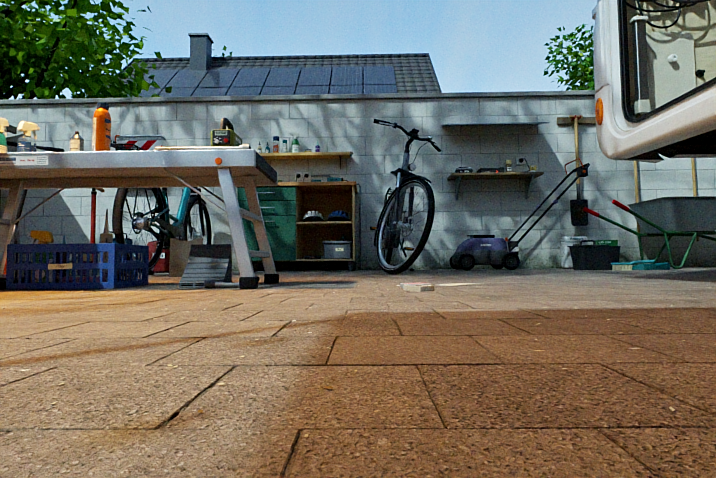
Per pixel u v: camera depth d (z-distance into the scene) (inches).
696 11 78.14
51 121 198.10
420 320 29.00
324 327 26.33
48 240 72.95
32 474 8.23
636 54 74.20
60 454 9.09
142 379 14.91
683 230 164.53
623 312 32.25
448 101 195.57
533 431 10.06
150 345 21.19
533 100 194.95
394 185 194.00
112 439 9.83
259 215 82.51
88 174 81.07
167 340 22.52
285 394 13.14
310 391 13.42
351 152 189.44
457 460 8.64
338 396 12.89
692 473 8.04
